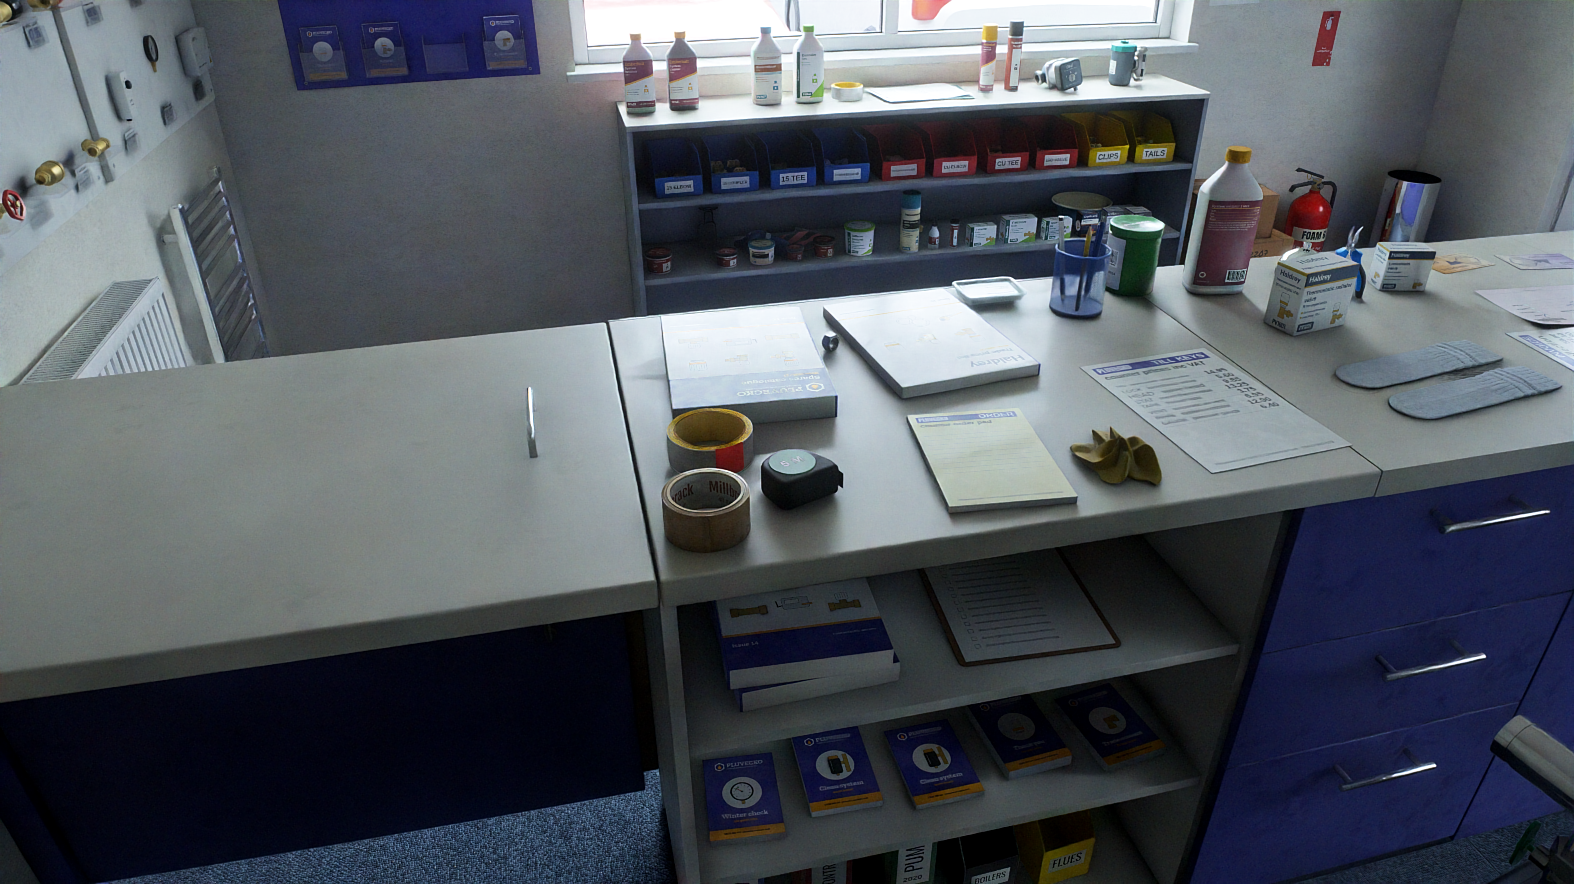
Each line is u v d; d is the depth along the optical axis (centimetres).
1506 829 186.8
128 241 232.4
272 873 182.1
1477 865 180.3
